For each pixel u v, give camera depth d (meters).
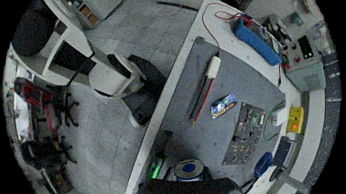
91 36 1.094
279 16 0.459
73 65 0.158
